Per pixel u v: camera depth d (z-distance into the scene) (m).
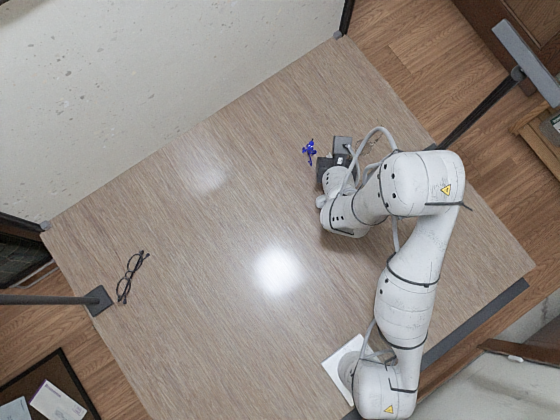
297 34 1.178
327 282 1.173
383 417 0.801
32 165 0.947
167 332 1.145
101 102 0.911
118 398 1.841
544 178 2.044
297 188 1.224
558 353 1.399
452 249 1.193
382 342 1.143
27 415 1.816
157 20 0.810
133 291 1.165
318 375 1.126
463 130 1.016
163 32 0.847
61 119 0.878
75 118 0.903
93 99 0.887
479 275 1.179
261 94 1.279
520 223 2.001
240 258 1.184
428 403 1.717
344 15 1.235
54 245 1.188
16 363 1.866
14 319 1.902
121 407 1.834
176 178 1.227
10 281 1.791
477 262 1.186
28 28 0.657
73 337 1.889
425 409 1.685
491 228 1.205
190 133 1.254
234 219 1.205
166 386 1.118
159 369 1.127
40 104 0.807
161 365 1.129
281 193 1.221
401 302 0.691
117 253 1.185
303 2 1.062
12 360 1.869
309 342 1.142
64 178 1.070
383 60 2.158
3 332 1.891
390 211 0.639
